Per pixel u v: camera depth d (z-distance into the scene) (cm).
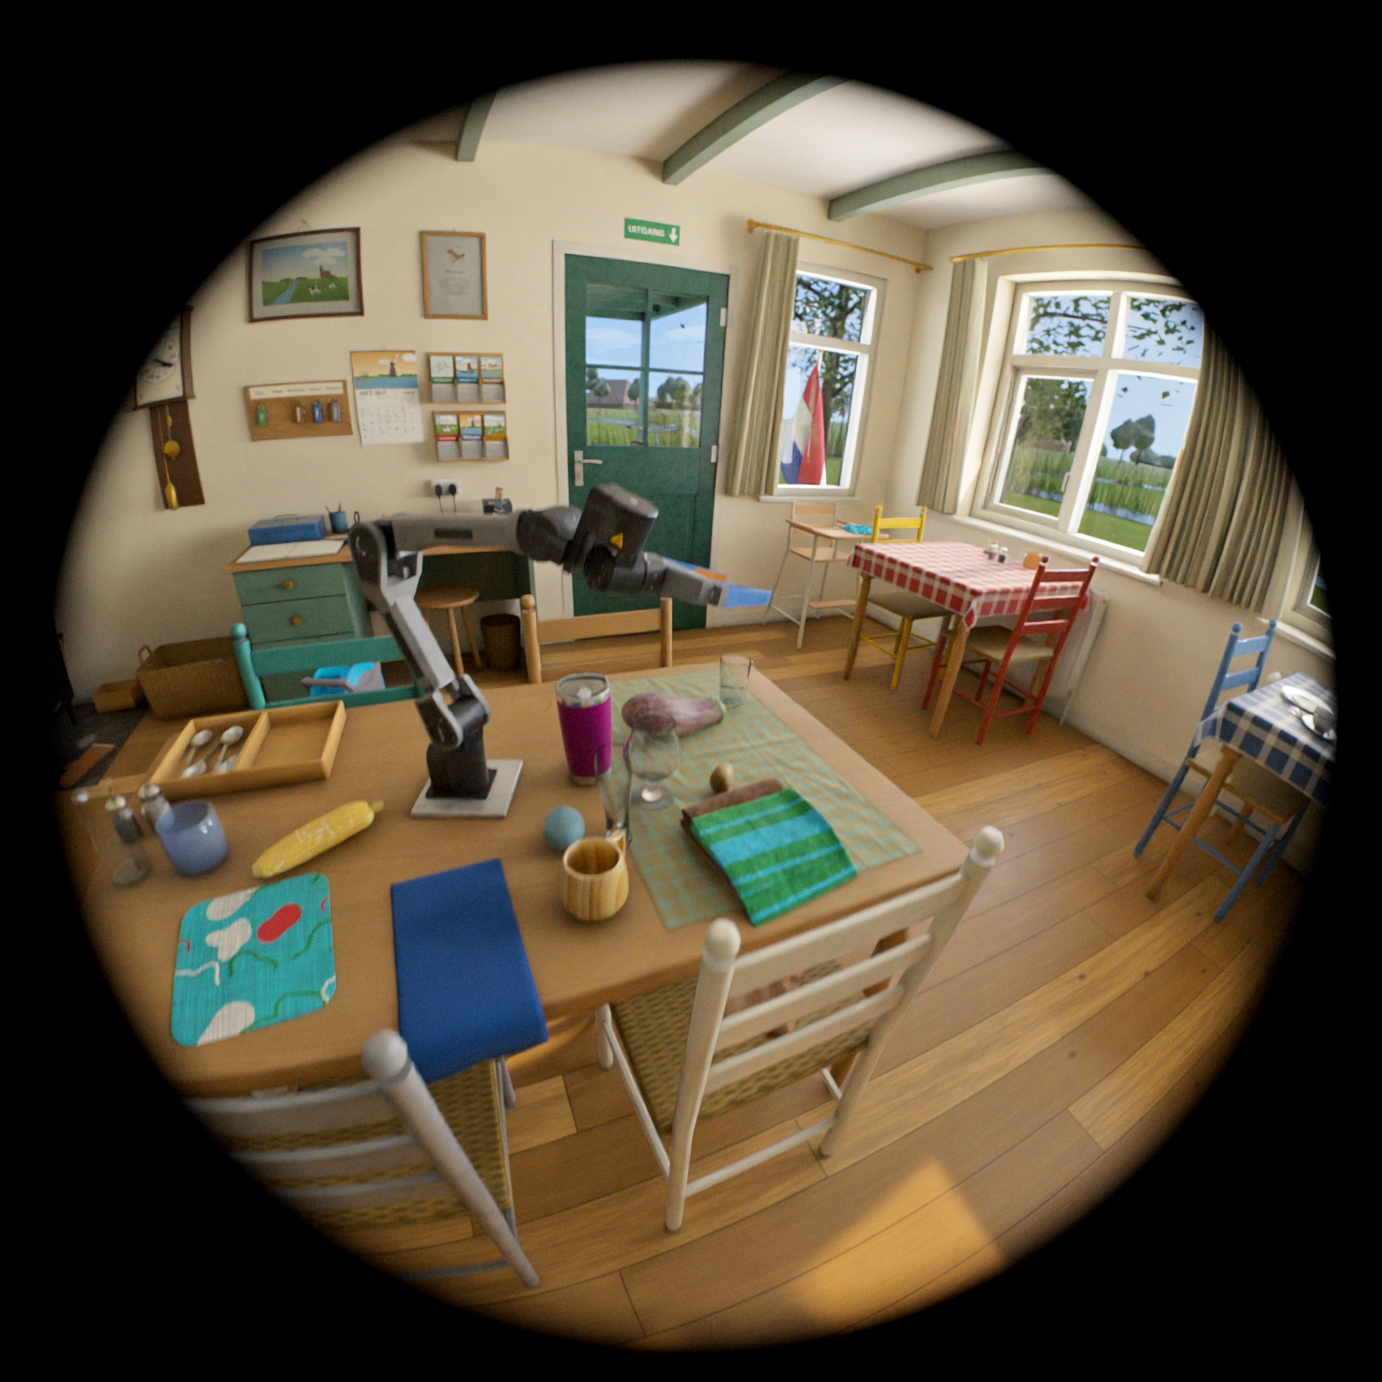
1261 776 162.7
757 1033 63.6
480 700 87.2
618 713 117.7
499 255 239.3
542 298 255.4
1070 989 144.5
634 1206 98.3
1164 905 171.9
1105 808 220.2
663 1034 87.2
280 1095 69.9
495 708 117.0
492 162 217.7
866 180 245.5
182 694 236.6
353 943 64.3
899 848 85.3
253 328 212.7
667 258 266.6
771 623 394.9
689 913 72.4
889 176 236.0
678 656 334.4
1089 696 271.8
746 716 119.6
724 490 339.5
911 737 264.3
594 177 236.7
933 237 303.1
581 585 332.1
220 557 250.0
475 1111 74.1
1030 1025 135.1
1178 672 229.0
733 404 316.9
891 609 293.9
